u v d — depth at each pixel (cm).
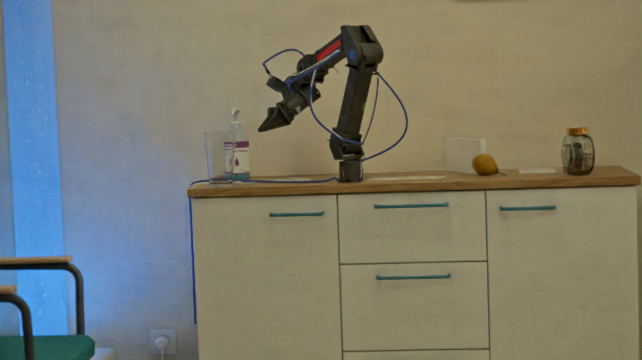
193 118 401.5
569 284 356.1
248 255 362.9
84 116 404.3
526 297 357.4
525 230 356.0
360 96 357.8
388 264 359.9
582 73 390.7
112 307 408.3
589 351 357.1
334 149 362.6
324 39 396.3
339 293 361.6
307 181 366.2
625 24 388.5
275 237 361.9
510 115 393.4
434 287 359.3
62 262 329.9
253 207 361.7
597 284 355.5
